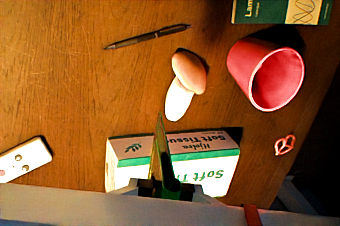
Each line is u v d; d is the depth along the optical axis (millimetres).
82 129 581
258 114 637
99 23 464
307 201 1808
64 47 479
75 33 467
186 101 539
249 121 644
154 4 459
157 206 154
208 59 537
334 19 517
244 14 483
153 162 220
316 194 2149
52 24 451
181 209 152
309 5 485
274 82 532
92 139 599
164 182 184
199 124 625
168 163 204
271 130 673
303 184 2037
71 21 454
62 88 523
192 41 510
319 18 504
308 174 1981
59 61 492
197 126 628
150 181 206
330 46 556
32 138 572
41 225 138
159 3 459
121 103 563
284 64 504
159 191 192
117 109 569
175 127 619
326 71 595
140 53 509
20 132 559
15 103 522
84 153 616
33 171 618
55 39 467
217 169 613
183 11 473
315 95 632
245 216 141
